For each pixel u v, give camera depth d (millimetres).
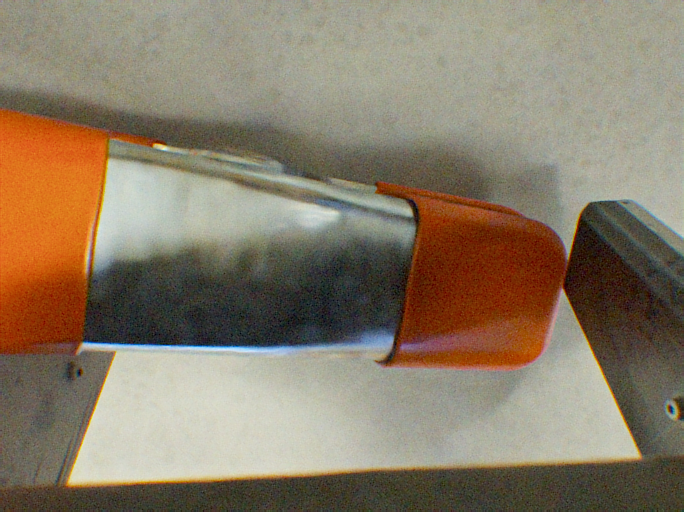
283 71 117
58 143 62
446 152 116
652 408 72
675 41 110
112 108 122
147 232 69
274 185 74
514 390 120
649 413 73
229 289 74
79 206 63
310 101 118
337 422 125
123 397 129
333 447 126
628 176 113
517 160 115
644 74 111
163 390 128
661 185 113
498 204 108
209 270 73
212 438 128
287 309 78
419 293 86
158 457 130
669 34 110
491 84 114
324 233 78
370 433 124
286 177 76
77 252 64
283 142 119
